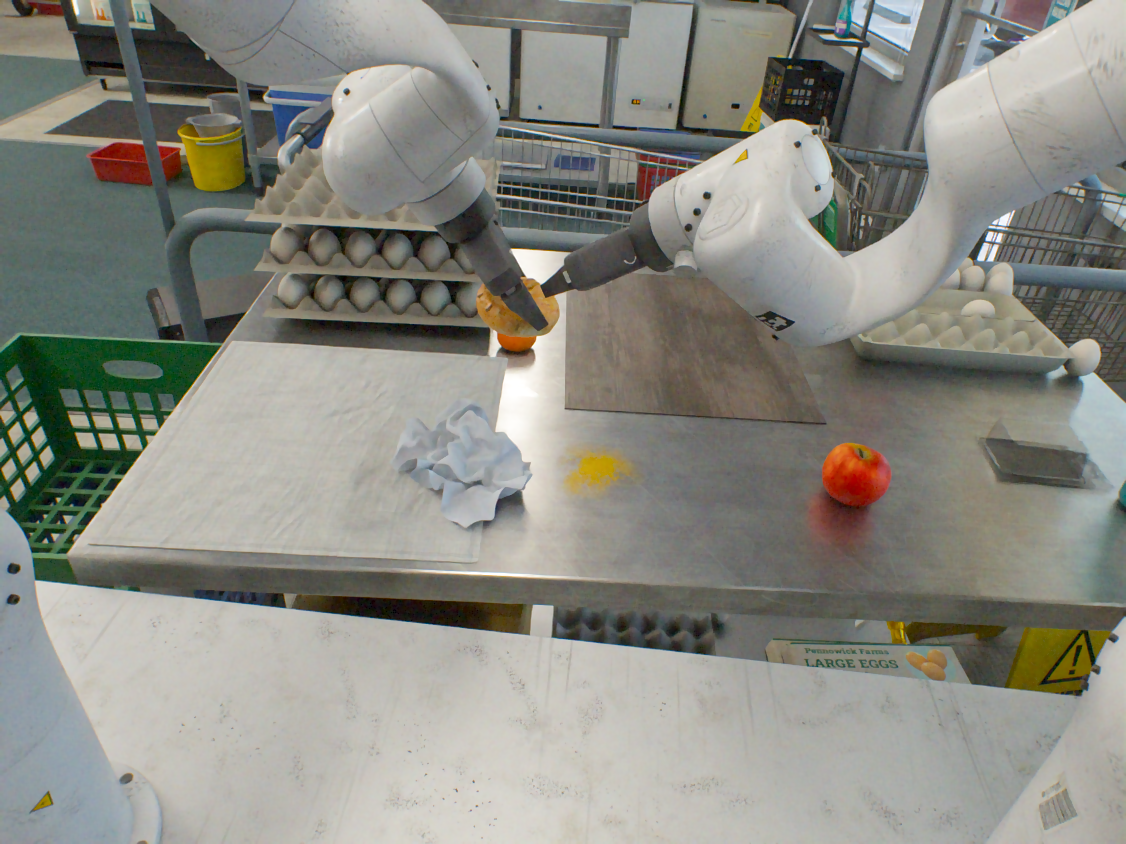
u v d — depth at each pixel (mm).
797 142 552
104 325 2732
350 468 823
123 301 2883
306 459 830
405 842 534
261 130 4722
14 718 393
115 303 2866
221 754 576
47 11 7136
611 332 1111
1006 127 418
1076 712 386
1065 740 393
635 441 903
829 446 924
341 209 975
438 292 1058
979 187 438
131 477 788
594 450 883
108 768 488
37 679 404
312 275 1091
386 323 1087
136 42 4966
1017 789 601
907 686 673
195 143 3672
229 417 880
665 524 790
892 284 545
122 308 2840
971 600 740
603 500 813
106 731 584
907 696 664
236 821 537
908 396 1032
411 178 590
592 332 1107
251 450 835
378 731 601
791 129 560
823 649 1317
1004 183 433
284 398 919
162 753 573
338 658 652
